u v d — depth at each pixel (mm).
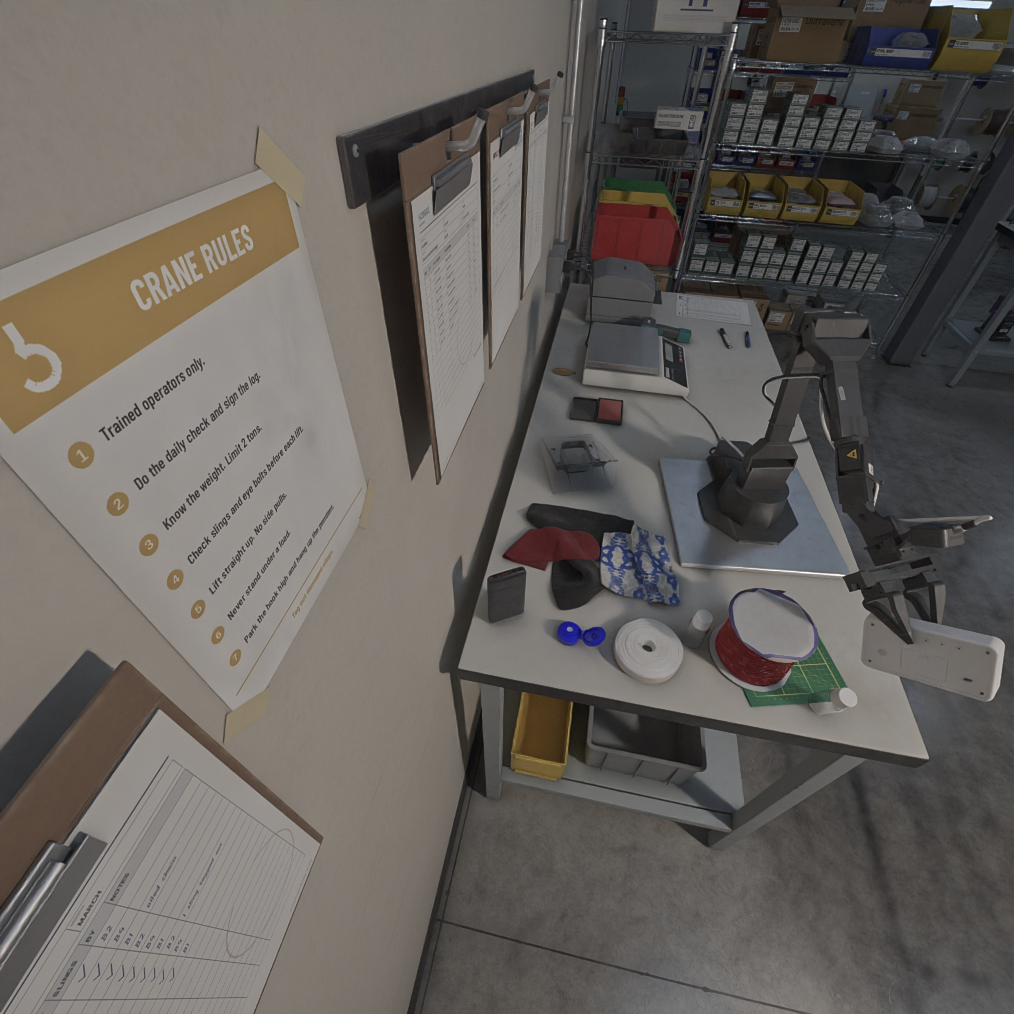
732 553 1020
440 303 472
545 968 1221
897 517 2381
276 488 321
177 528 244
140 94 190
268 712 352
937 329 3447
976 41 2373
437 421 519
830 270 3206
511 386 1216
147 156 198
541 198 984
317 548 386
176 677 259
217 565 276
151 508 227
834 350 788
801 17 2376
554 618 917
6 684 175
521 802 1489
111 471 204
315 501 372
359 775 559
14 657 177
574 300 1966
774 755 1593
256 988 337
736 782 1335
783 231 3446
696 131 2047
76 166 172
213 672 286
